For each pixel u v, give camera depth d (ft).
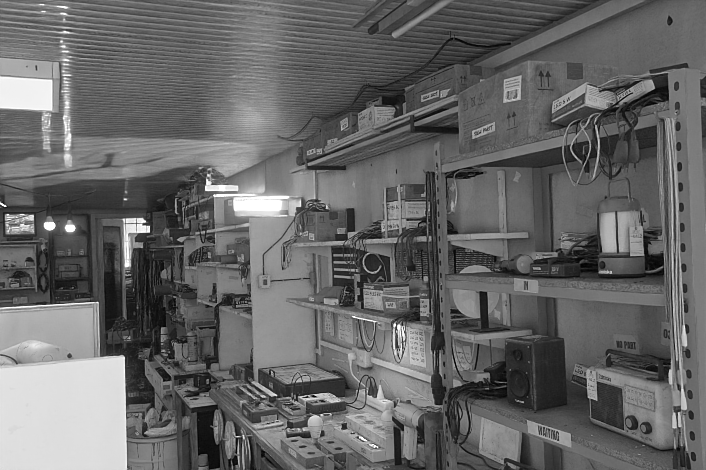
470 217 8.486
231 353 16.361
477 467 7.692
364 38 7.340
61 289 31.657
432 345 6.562
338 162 11.587
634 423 4.705
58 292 32.246
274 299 13.487
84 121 11.334
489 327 7.624
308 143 11.891
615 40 6.230
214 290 17.467
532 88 5.542
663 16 5.741
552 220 7.073
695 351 3.979
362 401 11.056
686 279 4.020
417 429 7.119
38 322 8.729
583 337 6.699
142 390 20.321
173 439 14.543
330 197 12.900
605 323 6.424
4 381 3.848
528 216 7.433
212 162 17.075
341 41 7.423
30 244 29.896
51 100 8.924
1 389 3.844
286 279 13.579
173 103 10.229
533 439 7.460
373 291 9.762
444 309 6.565
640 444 4.694
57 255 31.497
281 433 9.365
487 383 6.173
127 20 6.514
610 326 6.366
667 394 4.542
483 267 7.598
